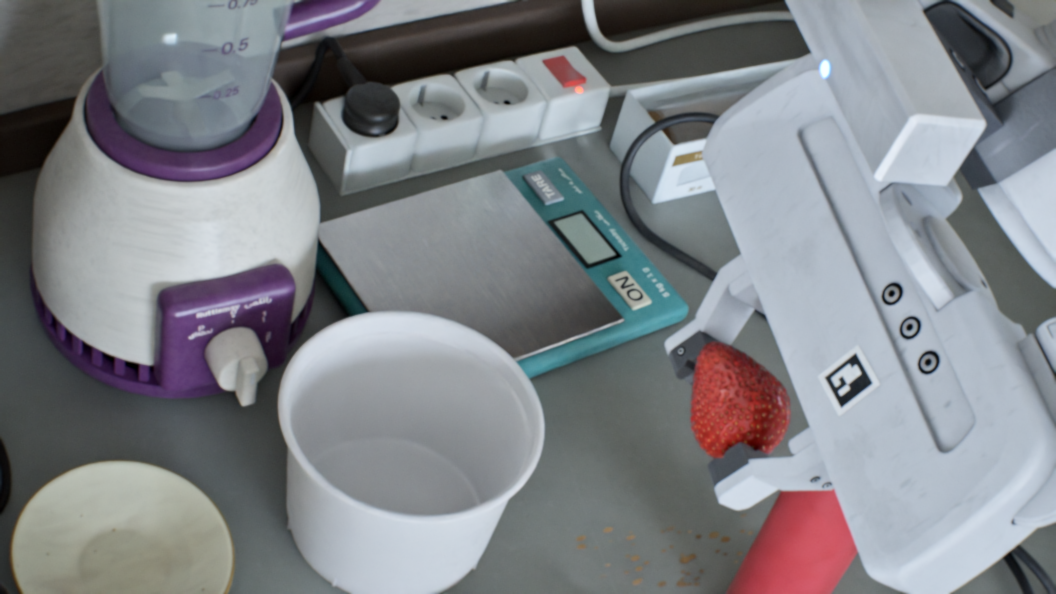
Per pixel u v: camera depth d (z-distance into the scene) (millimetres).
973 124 401
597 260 1050
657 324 1031
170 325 836
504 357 865
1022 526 480
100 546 829
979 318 490
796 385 529
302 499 820
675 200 1144
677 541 931
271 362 901
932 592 492
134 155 817
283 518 878
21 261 962
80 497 837
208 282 848
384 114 1049
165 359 856
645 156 1129
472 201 1055
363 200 1071
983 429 475
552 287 1016
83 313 866
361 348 872
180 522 844
